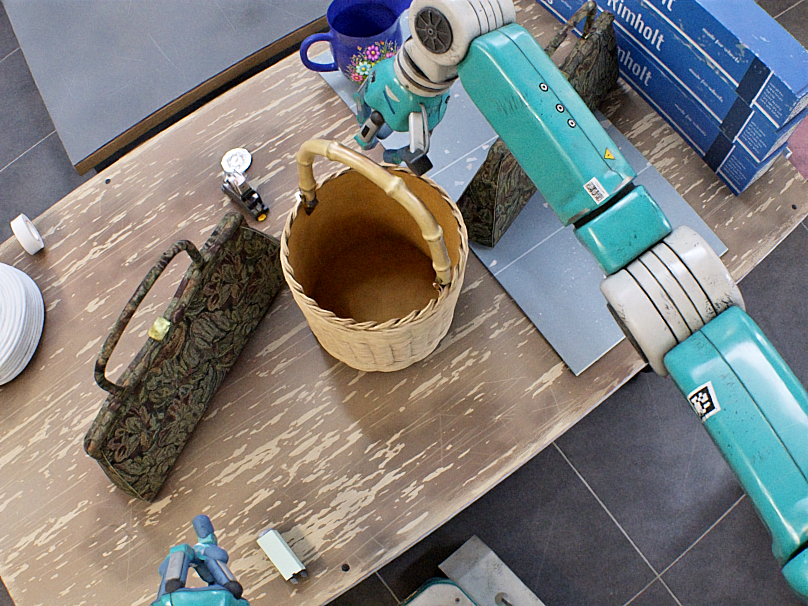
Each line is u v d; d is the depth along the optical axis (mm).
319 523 724
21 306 760
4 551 701
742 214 857
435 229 546
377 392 778
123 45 965
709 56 752
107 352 560
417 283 815
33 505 725
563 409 768
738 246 840
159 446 702
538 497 1488
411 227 788
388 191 521
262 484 740
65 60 961
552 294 814
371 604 1406
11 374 765
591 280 820
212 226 856
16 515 719
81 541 711
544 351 793
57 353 796
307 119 913
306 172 597
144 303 819
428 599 1191
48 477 738
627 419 1549
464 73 536
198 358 715
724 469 1497
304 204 656
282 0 987
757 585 1386
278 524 724
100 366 559
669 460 1510
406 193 521
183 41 962
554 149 511
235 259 713
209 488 738
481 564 1313
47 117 1894
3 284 768
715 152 853
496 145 714
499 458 749
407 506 731
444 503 732
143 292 576
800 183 877
